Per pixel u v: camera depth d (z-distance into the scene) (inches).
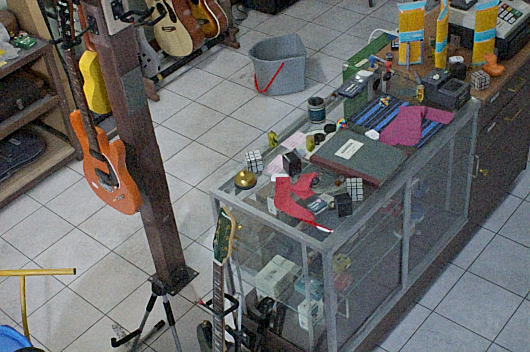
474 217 139.18
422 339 128.00
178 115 186.66
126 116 117.22
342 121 115.73
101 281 145.76
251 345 122.27
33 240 156.63
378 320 120.90
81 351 132.95
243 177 107.28
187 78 199.52
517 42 126.86
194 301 139.62
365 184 106.16
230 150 173.73
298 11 222.46
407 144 111.90
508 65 126.16
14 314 141.11
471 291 134.97
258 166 110.10
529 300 132.01
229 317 135.96
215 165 170.04
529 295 132.80
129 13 105.26
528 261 139.00
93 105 119.24
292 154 108.37
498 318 129.65
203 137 178.60
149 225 133.88
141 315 138.22
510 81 127.46
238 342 106.07
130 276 146.10
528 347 124.29
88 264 149.68
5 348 89.05
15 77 164.50
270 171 110.42
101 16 105.39
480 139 126.26
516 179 156.79
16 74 165.48
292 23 217.14
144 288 143.34
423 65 128.44
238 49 208.59
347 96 122.62
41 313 140.73
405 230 116.38
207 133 179.67
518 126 139.82
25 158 169.13
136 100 116.43
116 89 114.61
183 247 150.91
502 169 141.72
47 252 153.44
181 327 135.20
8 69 150.84
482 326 128.72
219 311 99.38
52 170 170.72
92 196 165.84
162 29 198.17
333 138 113.47
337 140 113.01
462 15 128.39
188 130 181.36
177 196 163.08
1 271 99.68
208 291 141.27
